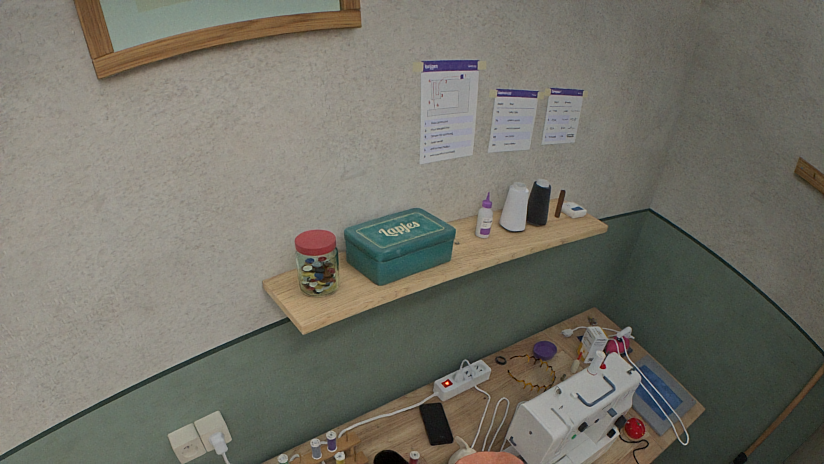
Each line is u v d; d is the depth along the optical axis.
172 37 0.383
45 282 0.588
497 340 1.329
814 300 0.667
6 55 0.315
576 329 1.371
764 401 0.993
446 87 0.594
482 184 0.810
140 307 0.711
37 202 0.490
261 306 0.835
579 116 0.727
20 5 0.271
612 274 1.357
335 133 0.609
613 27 0.525
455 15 0.477
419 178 0.743
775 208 0.664
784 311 0.795
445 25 0.491
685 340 1.251
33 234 0.522
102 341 0.723
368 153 0.662
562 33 0.533
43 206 0.499
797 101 0.375
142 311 0.719
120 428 0.897
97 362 0.750
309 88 0.530
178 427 0.980
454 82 0.589
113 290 0.661
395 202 0.770
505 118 0.684
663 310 1.293
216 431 0.981
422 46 0.518
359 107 0.583
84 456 0.902
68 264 0.587
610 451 1.089
